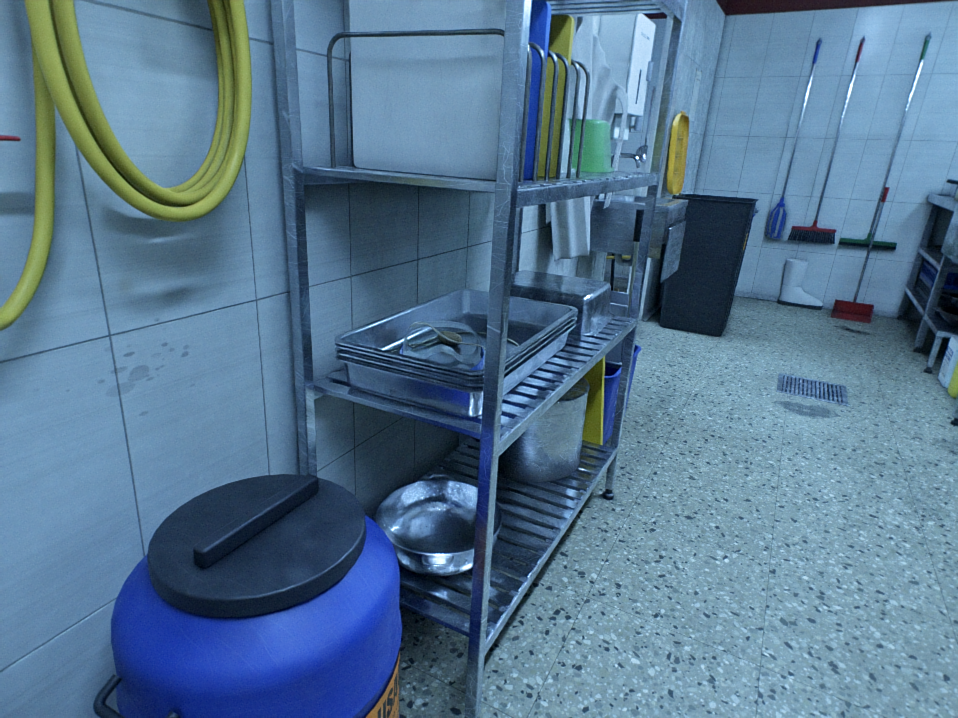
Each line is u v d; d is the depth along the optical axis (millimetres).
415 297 1478
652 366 3191
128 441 878
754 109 4517
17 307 671
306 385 1124
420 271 1474
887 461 2326
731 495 2028
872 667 1387
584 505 1920
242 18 800
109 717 696
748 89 4500
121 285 822
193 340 938
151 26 793
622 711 1235
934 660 1421
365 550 846
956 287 3798
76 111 629
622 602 1524
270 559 760
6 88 672
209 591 706
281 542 791
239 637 704
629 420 2540
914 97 4092
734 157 4660
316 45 1042
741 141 4610
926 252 3993
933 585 1667
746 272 4842
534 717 1211
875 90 4172
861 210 4388
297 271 1049
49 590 825
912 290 4216
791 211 4585
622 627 1446
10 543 769
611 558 1682
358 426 1375
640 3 1406
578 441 1690
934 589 1652
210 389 985
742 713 1251
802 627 1485
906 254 4340
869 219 4381
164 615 725
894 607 1575
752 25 4386
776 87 4419
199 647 697
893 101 4146
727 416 2635
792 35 4297
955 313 3459
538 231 2104
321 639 728
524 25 763
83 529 847
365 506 1469
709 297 3714
